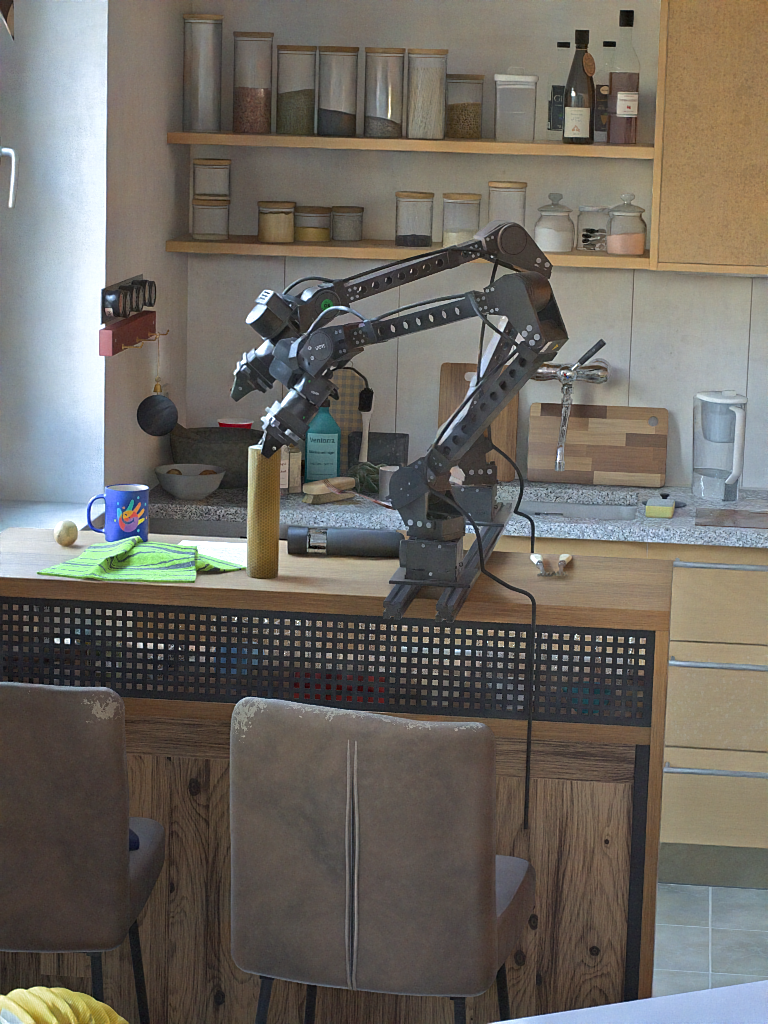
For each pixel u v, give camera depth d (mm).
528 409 6677
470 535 6150
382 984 3871
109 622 6007
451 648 4429
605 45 6388
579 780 4438
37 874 3975
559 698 4421
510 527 6104
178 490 6227
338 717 3789
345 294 4783
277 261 6692
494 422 6649
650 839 4438
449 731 3768
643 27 6480
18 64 5735
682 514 6248
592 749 4426
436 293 6655
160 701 4505
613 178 6555
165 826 4547
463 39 6541
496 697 4499
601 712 4416
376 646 4445
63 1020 2722
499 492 6590
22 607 4513
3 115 5760
